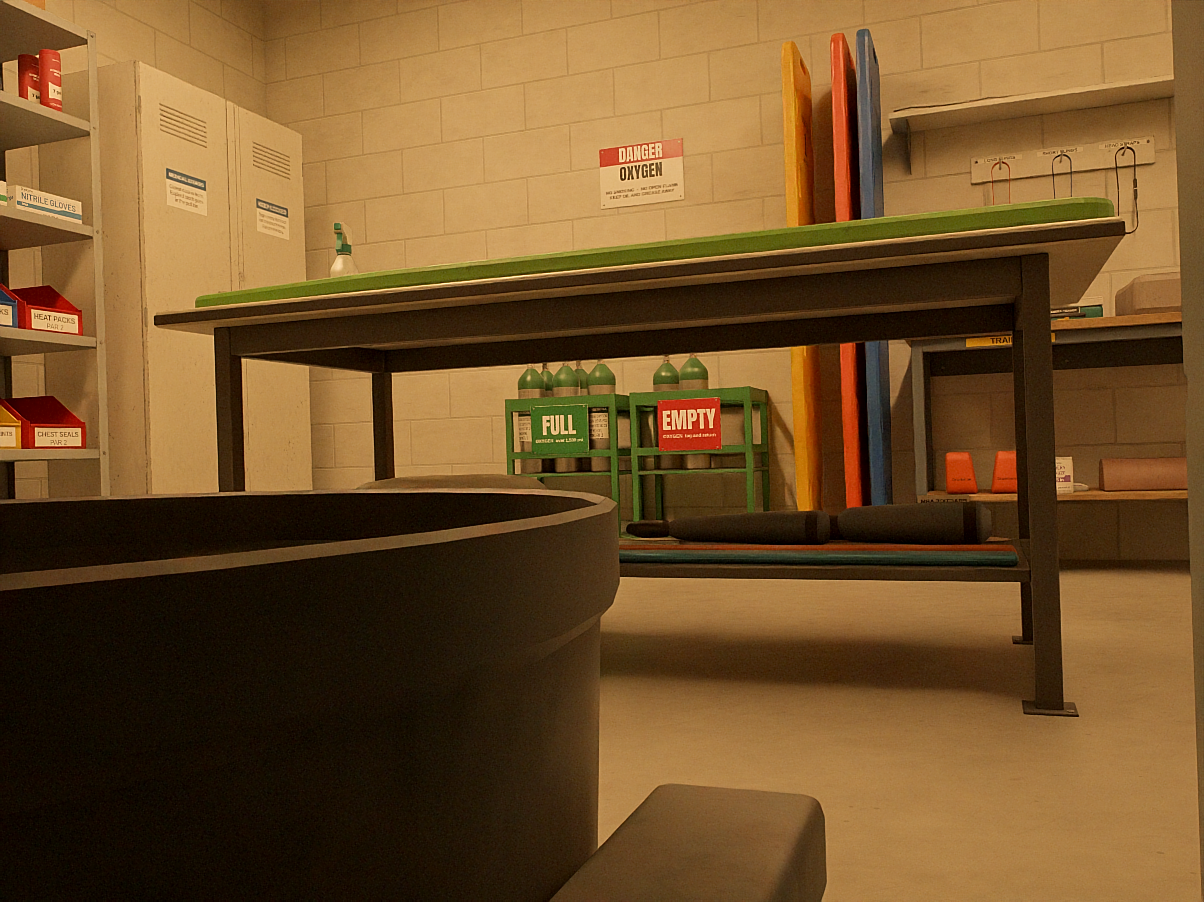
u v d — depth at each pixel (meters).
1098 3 3.638
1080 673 1.889
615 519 0.196
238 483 2.187
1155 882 0.993
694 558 1.902
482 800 0.137
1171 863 1.036
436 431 4.574
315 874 0.112
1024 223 1.609
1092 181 3.649
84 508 0.344
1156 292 3.134
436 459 4.575
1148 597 2.758
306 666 0.107
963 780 1.312
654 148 4.207
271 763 0.108
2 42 3.342
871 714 1.648
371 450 4.691
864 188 3.500
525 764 0.147
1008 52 3.742
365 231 4.694
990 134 3.765
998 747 1.448
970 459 3.416
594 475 3.957
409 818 0.123
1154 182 3.581
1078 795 1.243
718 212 4.121
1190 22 0.358
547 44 4.374
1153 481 3.273
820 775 1.350
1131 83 3.423
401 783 0.122
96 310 3.337
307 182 4.801
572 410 3.982
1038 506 1.627
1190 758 1.372
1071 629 2.330
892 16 3.882
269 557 0.104
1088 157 3.640
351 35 4.712
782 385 4.037
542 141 4.385
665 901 0.149
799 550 1.899
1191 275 0.370
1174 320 3.075
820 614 2.650
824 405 3.981
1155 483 3.270
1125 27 3.609
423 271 1.980
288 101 4.835
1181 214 0.395
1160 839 1.099
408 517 0.318
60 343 3.206
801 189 3.655
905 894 0.984
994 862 1.053
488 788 0.138
